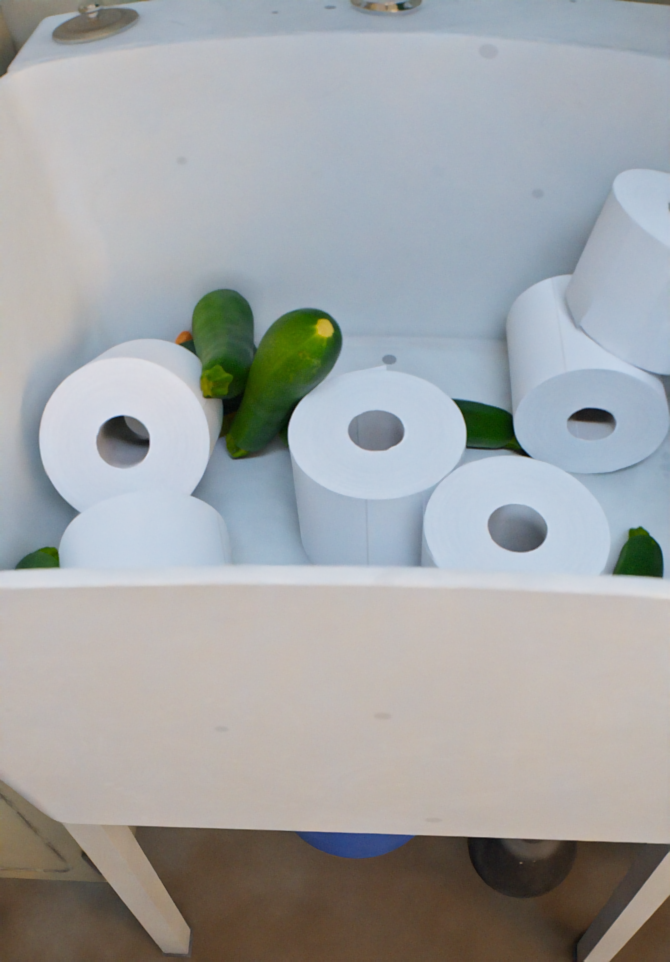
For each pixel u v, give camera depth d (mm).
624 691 420
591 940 1044
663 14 506
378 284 729
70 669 436
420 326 768
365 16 513
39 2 566
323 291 741
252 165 624
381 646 398
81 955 1207
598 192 610
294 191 646
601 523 581
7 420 616
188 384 613
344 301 749
